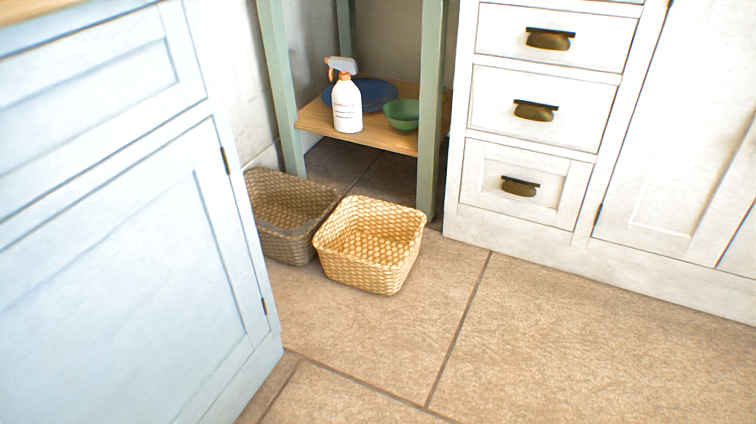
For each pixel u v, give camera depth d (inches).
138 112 23.33
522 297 49.62
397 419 39.73
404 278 50.98
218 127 28.68
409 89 67.51
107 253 24.11
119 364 26.72
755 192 38.81
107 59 21.18
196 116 26.84
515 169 47.73
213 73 27.18
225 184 30.59
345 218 55.27
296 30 63.52
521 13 38.72
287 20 61.25
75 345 23.78
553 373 42.71
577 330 46.24
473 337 45.90
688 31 34.48
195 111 26.68
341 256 47.75
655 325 46.48
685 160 40.06
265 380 42.82
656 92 37.73
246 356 38.30
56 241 21.19
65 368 23.60
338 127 58.27
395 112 59.94
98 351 25.17
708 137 38.26
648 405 40.17
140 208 24.93
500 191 50.05
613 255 48.17
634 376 42.29
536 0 37.68
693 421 39.01
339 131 58.66
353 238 56.85
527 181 47.50
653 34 35.54
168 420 31.88
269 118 63.07
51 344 22.56
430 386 41.99
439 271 52.75
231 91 55.20
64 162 20.60
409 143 56.05
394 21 68.69
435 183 56.64
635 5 35.00
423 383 42.22
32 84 18.63
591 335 45.76
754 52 33.75
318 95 72.62
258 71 58.64
